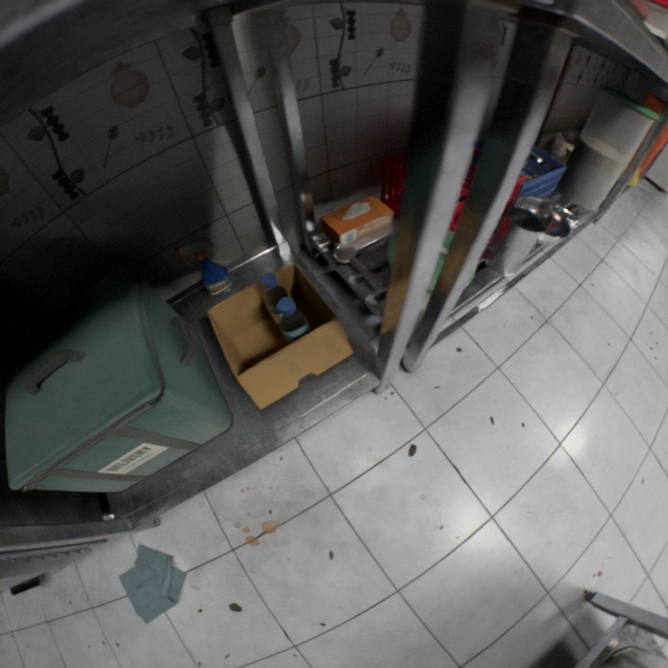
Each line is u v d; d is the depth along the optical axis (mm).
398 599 537
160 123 468
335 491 690
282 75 473
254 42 425
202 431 547
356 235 895
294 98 535
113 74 323
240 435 619
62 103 298
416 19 510
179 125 498
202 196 684
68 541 333
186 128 514
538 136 1197
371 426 767
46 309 586
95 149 416
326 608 536
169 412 415
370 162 917
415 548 601
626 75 1042
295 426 625
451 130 154
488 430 733
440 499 657
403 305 363
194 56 389
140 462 485
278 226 841
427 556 587
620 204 1265
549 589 486
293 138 625
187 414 457
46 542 282
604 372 773
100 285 459
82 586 513
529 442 701
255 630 503
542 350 835
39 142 318
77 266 580
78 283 615
